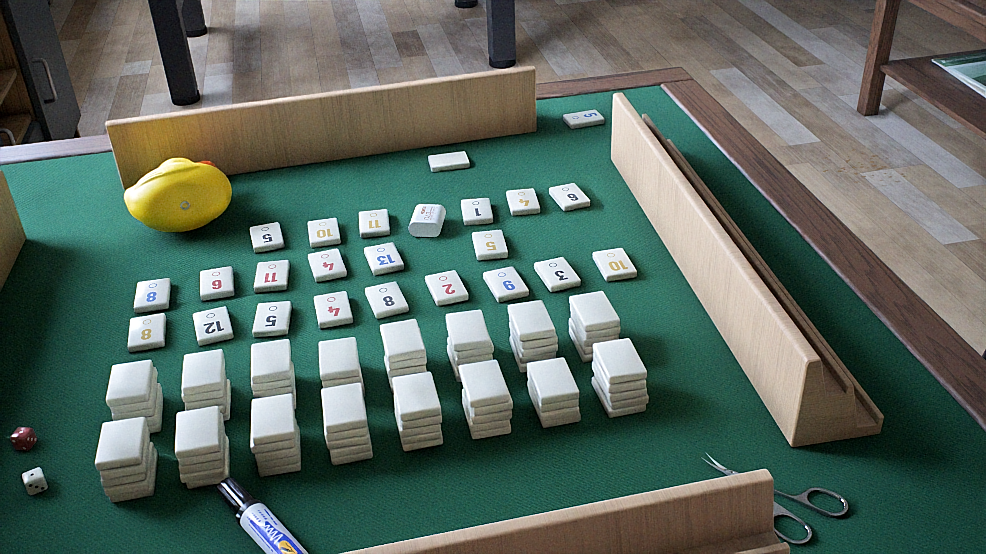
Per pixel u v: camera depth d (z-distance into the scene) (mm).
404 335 689
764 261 814
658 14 3614
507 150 1010
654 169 841
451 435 652
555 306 772
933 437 631
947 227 2273
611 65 3209
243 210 925
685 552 510
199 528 592
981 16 2222
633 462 624
